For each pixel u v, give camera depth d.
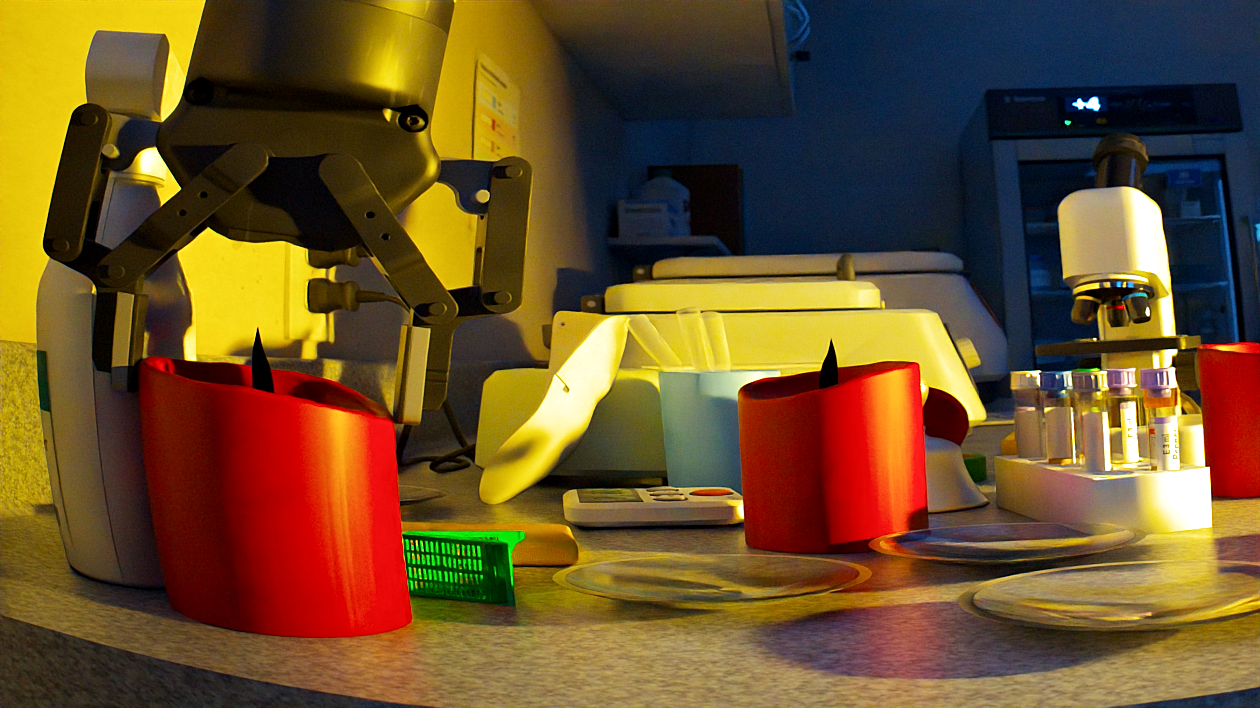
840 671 0.269
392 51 0.338
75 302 0.325
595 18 1.736
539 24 1.707
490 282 0.351
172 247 0.318
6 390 0.418
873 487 0.475
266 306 0.767
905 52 3.801
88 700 0.206
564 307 1.762
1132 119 3.019
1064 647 0.283
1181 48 3.823
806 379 0.554
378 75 0.334
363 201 0.338
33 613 0.225
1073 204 0.731
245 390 0.293
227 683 0.215
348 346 0.908
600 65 2.010
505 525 0.466
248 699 0.213
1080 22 3.847
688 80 2.136
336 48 0.327
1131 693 0.231
